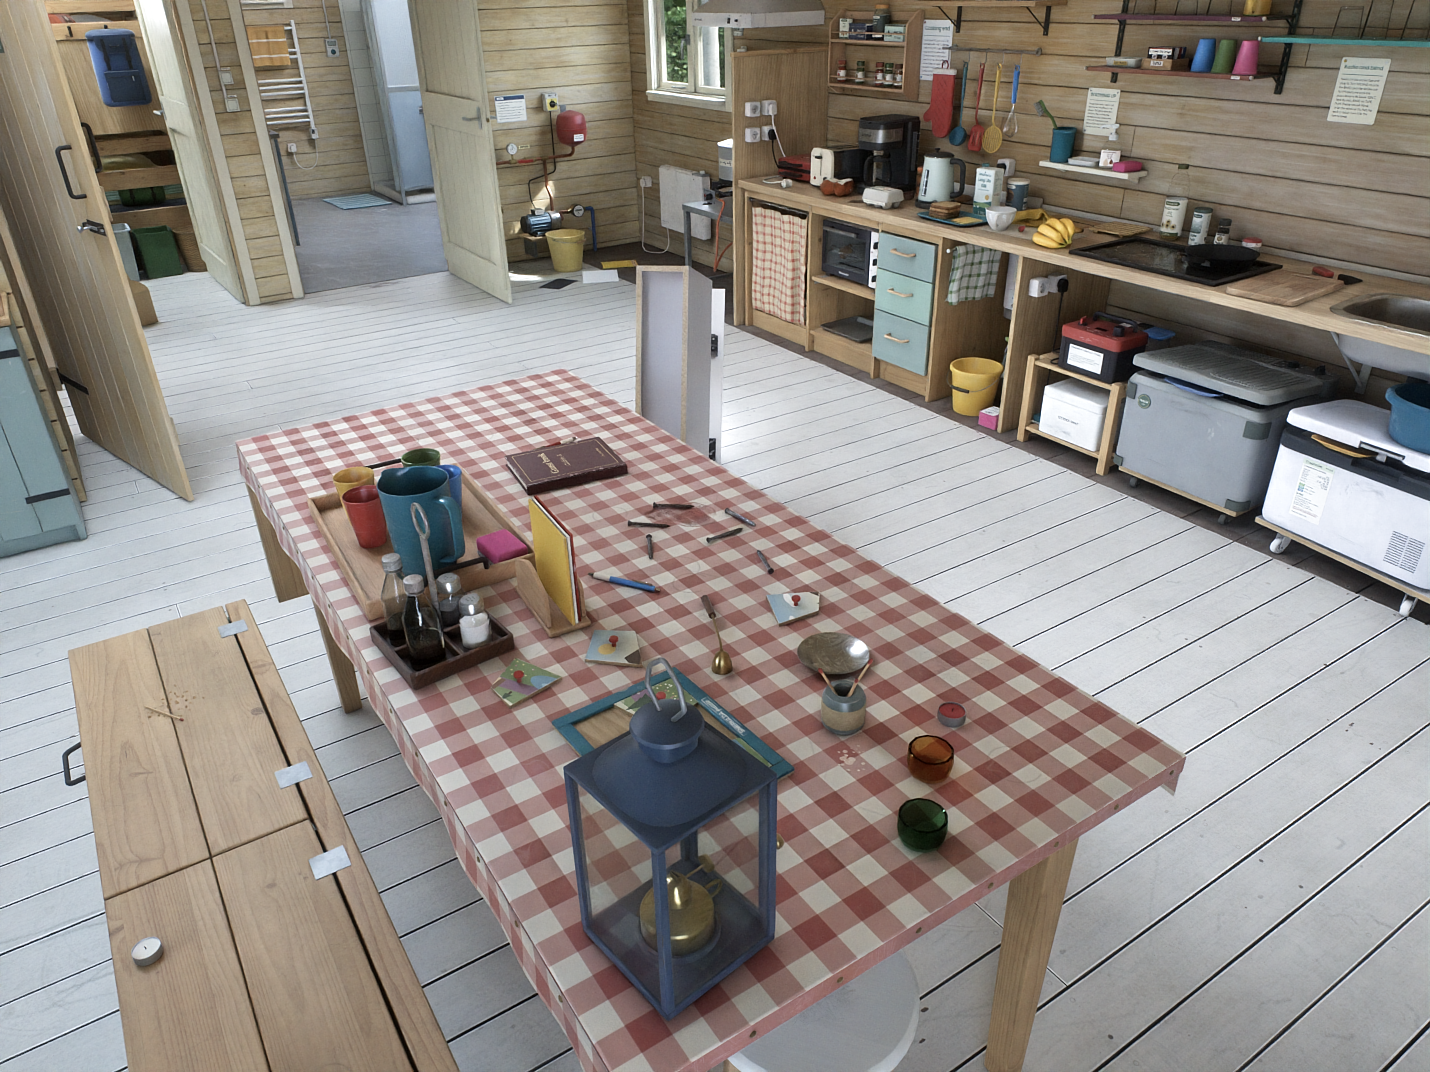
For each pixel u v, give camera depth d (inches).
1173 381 132.97
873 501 143.15
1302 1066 68.18
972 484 147.20
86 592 126.19
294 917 59.18
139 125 258.00
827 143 211.35
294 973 55.80
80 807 92.71
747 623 64.09
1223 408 127.78
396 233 307.23
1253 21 127.38
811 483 148.73
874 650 61.21
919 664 59.86
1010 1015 64.18
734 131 198.37
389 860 86.19
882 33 184.79
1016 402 162.31
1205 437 130.91
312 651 113.78
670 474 83.78
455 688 58.84
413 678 58.31
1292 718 99.78
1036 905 58.64
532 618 65.17
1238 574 123.69
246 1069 50.89
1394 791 90.64
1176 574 124.02
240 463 92.20
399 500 65.63
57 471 132.76
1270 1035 70.23
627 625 64.21
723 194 216.11
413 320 226.64
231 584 127.11
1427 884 81.42
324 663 111.71
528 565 63.74
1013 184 166.10
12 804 93.27
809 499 144.20
